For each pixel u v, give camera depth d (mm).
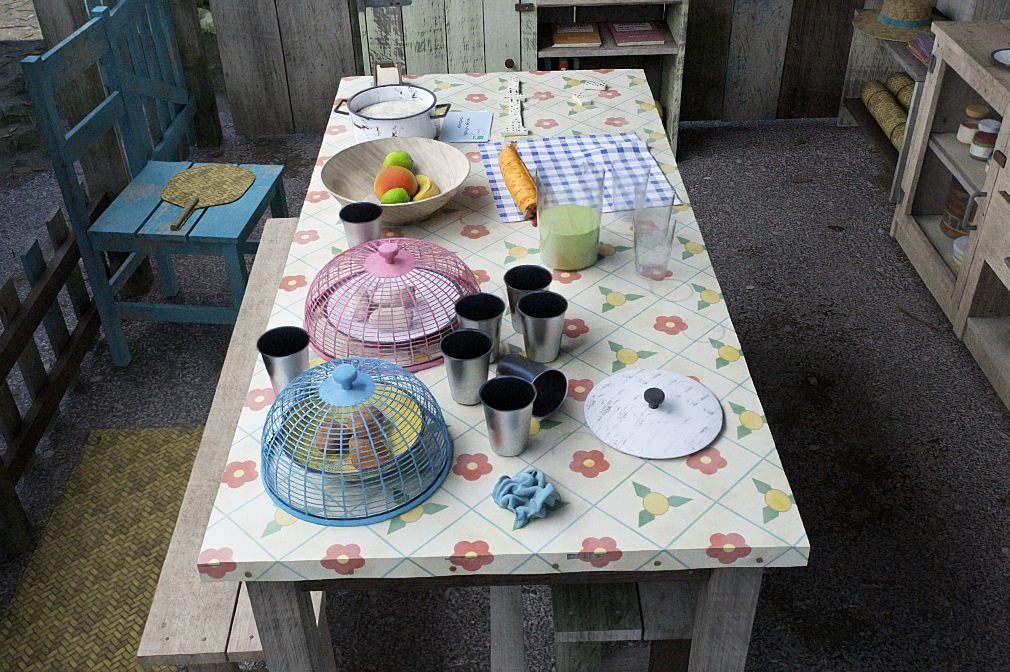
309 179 3896
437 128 2393
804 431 2650
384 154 2141
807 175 3829
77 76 2611
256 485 1425
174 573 1719
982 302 2874
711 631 1460
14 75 4862
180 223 2670
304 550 1324
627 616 1624
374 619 2187
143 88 3431
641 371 1601
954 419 2675
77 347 2801
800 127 4180
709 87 4091
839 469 2531
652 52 3679
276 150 4114
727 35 3966
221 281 3313
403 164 2089
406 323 1695
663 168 2198
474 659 2098
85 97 2867
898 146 3618
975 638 2112
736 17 3924
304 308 1717
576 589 1671
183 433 2696
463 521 1360
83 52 2633
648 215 2028
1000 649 2088
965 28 2986
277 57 3987
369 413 1458
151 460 2612
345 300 1626
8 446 2453
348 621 2184
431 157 2129
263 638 1451
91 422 2745
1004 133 2657
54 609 2225
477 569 1325
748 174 3847
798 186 3759
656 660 1854
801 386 2802
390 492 1348
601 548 1315
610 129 2367
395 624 2175
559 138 2327
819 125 4192
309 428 1341
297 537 1342
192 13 3845
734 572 1386
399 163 2086
